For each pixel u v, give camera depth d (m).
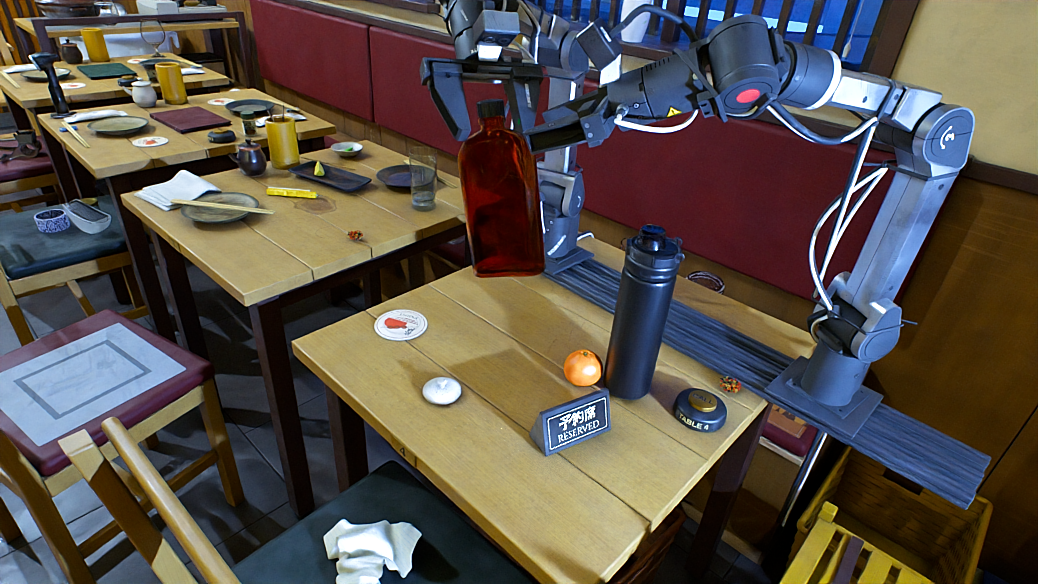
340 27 2.469
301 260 1.172
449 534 0.953
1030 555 1.375
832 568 0.939
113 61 2.524
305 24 2.646
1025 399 1.276
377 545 0.902
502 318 1.042
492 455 0.769
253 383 1.876
